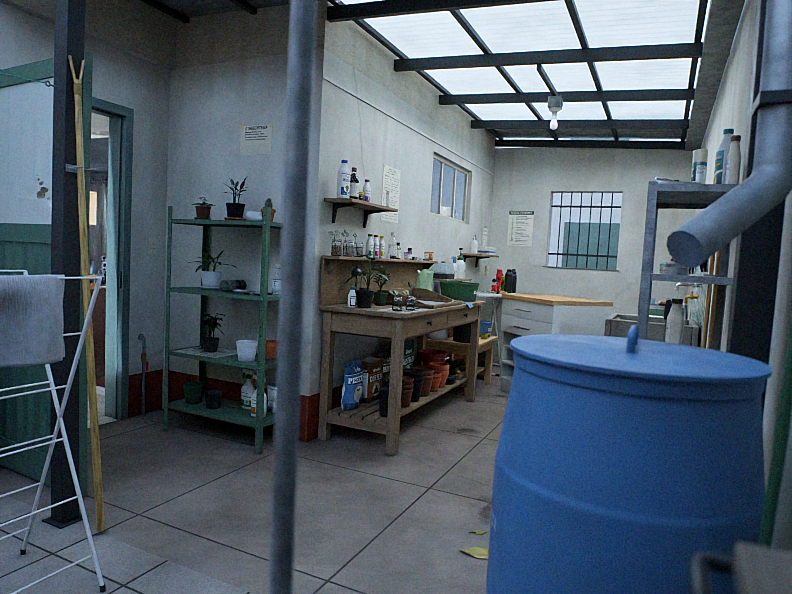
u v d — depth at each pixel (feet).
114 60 11.668
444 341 16.668
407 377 12.782
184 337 13.167
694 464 2.673
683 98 13.955
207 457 10.586
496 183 22.587
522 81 15.200
